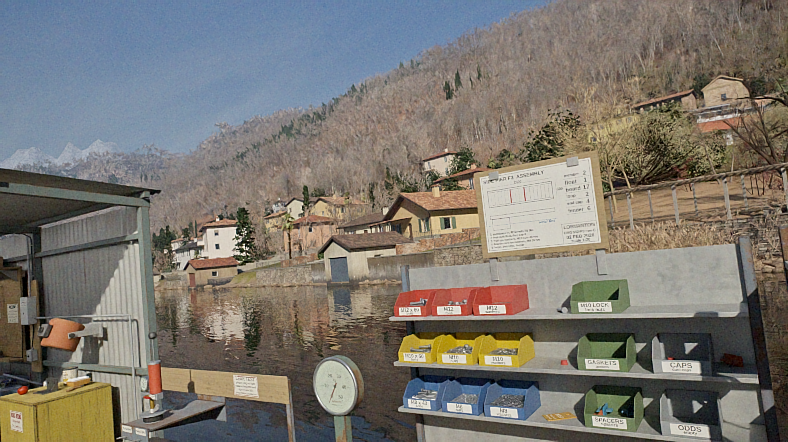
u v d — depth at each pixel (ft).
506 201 6.392
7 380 14.753
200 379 9.959
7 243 16.472
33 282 14.755
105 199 11.038
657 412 5.490
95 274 13.163
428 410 6.441
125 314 11.887
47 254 14.417
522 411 5.749
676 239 79.442
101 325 12.638
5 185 9.557
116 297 12.564
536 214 6.176
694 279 5.296
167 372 10.591
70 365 13.630
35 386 15.190
